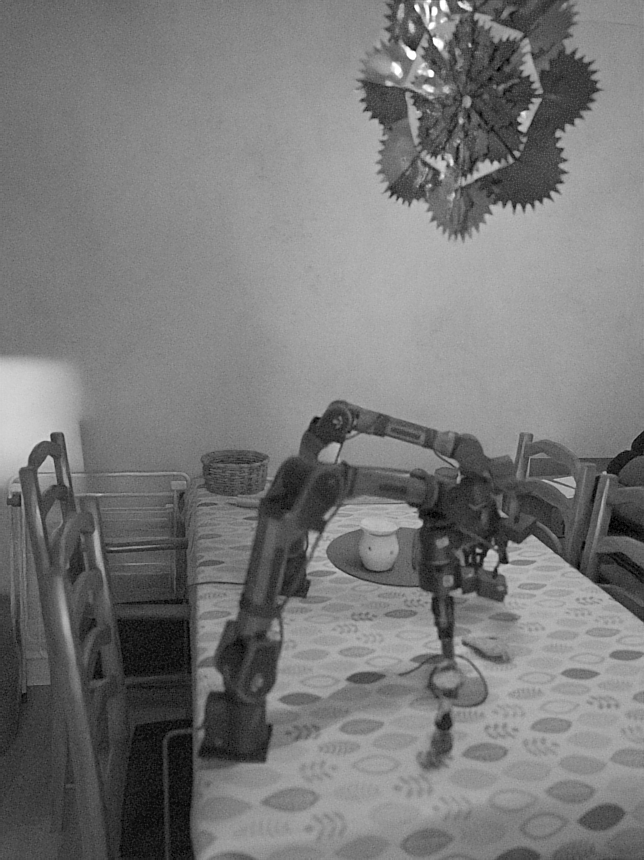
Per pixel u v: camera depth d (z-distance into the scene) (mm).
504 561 1477
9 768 2022
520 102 1228
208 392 2311
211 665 1206
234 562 1640
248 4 2065
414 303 2346
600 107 2288
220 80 2101
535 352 2450
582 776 964
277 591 959
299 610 1418
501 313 2399
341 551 1719
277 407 2358
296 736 1031
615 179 2350
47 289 2164
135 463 2330
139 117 2091
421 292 2340
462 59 1248
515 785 942
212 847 835
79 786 1124
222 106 2118
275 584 954
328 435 1379
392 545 1592
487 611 1441
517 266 2369
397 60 1187
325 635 1323
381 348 2364
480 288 2367
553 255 2379
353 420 1391
